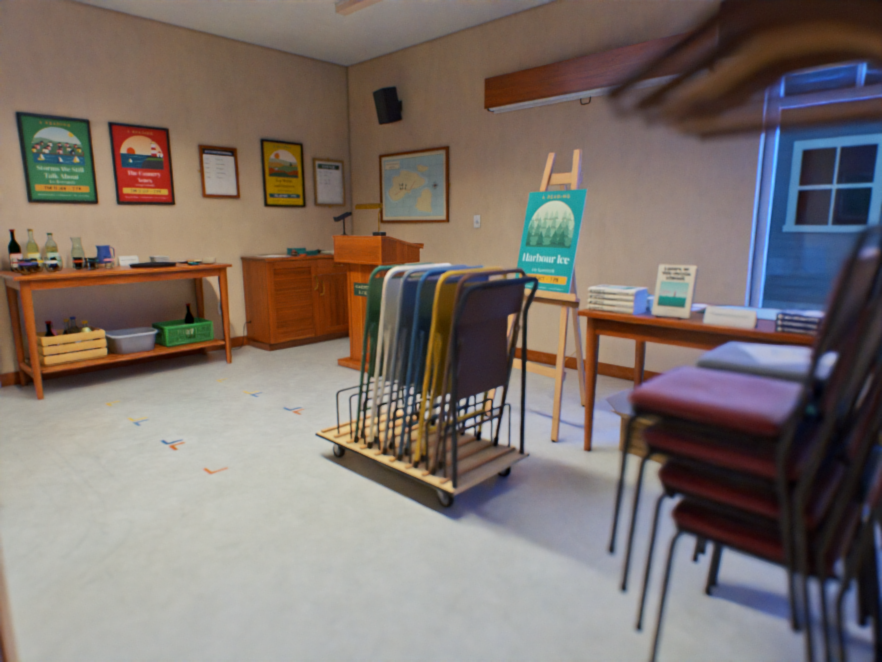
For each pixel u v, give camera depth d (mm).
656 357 4107
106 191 4536
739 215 3599
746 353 1870
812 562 1227
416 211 5595
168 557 2035
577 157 3124
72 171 4342
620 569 1948
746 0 711
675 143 3810
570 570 1945
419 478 2375
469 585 1868
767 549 1286
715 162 3654
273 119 5500
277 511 2356
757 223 3610
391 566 1974
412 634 1647
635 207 4062
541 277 3237
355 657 1561
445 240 5393
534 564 1980
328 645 1606
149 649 1595
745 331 2300
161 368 4710
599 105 4145
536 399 3824
